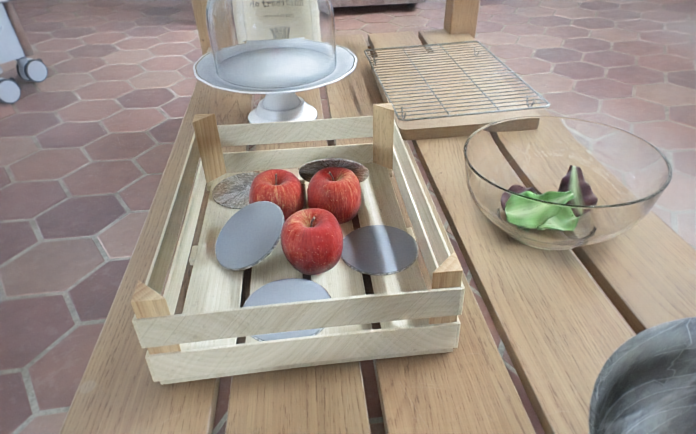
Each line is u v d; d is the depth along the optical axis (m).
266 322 0.486
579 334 0.567
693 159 1.300
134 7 2.613
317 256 0.607
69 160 1.360
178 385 0.523
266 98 1.006
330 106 1.080
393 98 0.998
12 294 0.959
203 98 1.123
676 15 2.265
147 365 0.544
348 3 2.437
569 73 1.791
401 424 0.482
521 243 0.695
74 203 1.196
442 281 0.486
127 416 0.498
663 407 0.430
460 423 0.483
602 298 0.610
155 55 2.039
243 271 0.642
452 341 0.531
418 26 2.307
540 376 0.524
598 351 0.549
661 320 0.583
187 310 0.589
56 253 1.051
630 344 0.388
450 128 0.944
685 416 0.434
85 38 2.202
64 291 0.963
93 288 0.965
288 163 0.842
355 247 0.669
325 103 1.646
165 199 0.800
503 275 0.644
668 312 0.593
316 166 0.723
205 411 0.498
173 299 0.586
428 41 1.418
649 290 0.621
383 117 0.798
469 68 1.178
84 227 1.120
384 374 0.526
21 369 0.825
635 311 0.594
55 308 0.927
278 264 0.650
